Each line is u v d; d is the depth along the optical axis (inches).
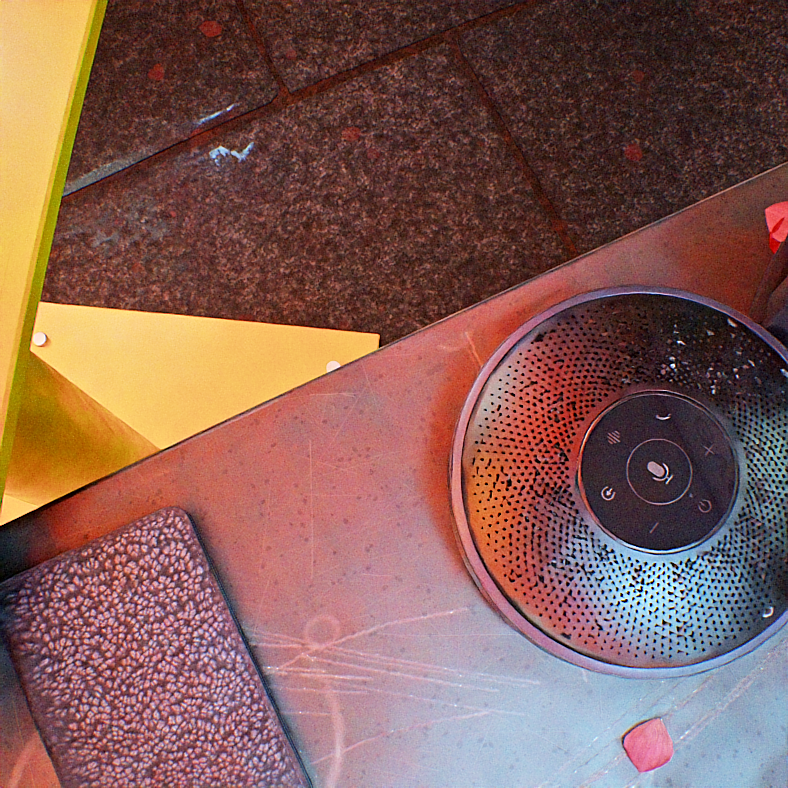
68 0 13.28
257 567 12.93
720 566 11.46
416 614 12.78
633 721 12.44
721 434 11.77
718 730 12.40
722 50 52.18
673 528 11.53
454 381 13.45
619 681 12.56
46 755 12.39
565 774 12.31
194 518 13.07
